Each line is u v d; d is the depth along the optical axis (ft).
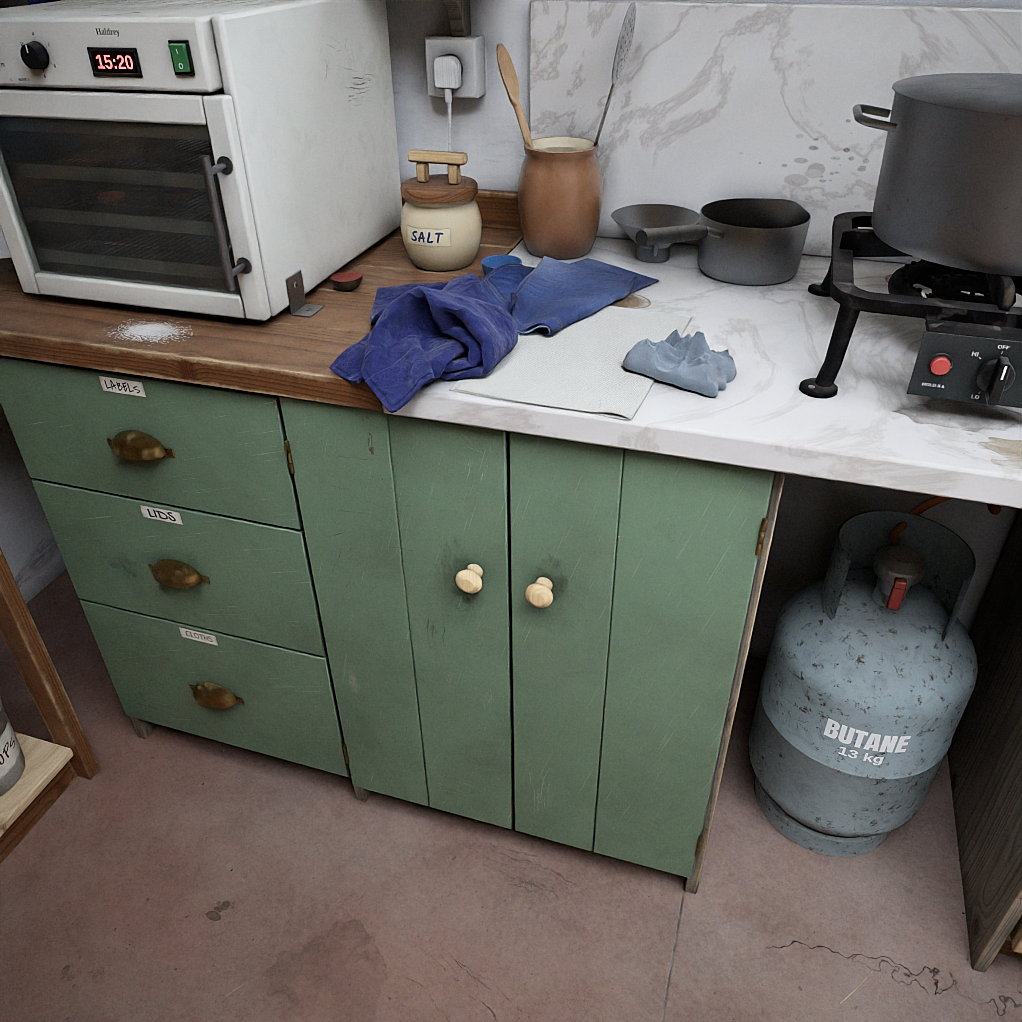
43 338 3.632
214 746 5.444
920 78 3.057
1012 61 3.620
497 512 3.428
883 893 4.554
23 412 3.998
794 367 3.278
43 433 4.037
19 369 3.842
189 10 3.216
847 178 4.078
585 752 4.092
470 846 4.833
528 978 4.223
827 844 4.688
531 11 4.099
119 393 3.728
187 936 4.420
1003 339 2.703
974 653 4.138
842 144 4.004
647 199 4.427
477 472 3.347
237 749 5.422
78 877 4.702
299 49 3.491
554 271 4.066
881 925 4.409
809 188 4.155
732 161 4.196
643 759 3.990
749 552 3.159
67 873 4.722
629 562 3.361
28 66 3.212
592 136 4.336
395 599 3.905
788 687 4.270
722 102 4.063
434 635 3.959
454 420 3.177
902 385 3.143
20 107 3.385
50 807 5.079
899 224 2.978
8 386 3.929
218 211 3.231
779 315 3.699
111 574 4.499
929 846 4.778
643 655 3.618
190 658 4.706
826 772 4.284
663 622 3.480
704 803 4.031
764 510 3.039
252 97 3.250
